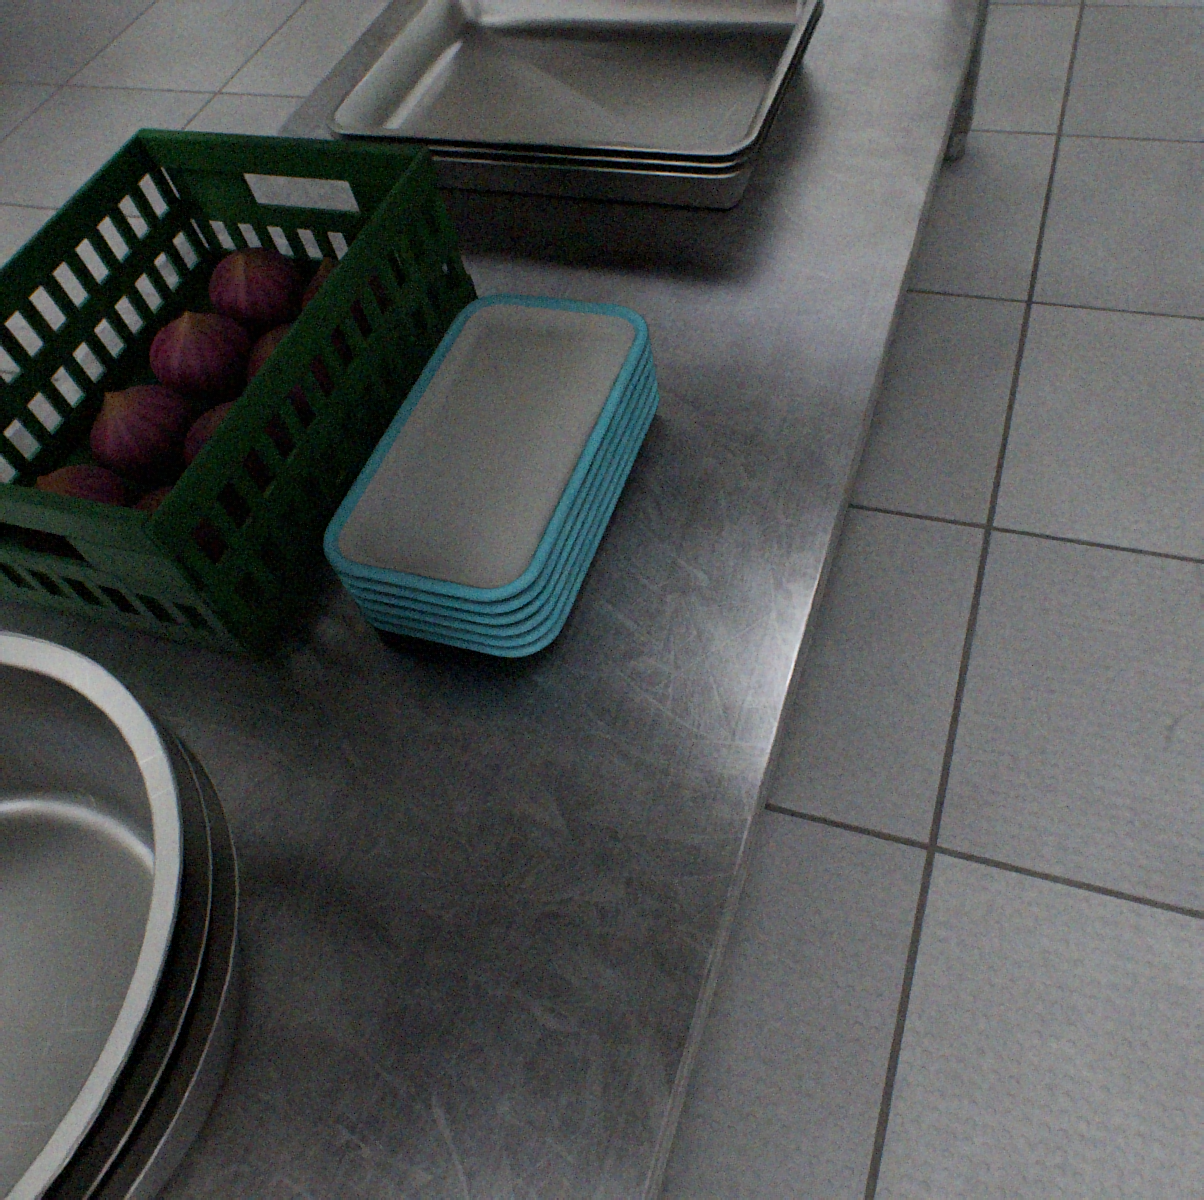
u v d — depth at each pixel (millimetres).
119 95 1587
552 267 859
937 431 959
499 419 669
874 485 932
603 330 701
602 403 659
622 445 670
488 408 677
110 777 526
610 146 830
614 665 623
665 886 540
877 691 811
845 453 695
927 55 966
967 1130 629
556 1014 510
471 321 718
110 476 714
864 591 867
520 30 1063
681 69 973
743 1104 655
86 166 1473
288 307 831
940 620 840
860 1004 679
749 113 914
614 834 560
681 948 520
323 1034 520
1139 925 684
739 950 710
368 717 626
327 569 700
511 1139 480
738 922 722
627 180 865
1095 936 683
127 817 543
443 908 550
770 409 729
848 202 854
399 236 721
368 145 745
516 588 569
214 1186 486
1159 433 921
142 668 673
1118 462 908
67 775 545
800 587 637
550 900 544
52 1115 465
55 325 1256
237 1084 512
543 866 555
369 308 702
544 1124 482
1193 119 1177
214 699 650
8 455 748
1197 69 1232
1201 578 829
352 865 571
